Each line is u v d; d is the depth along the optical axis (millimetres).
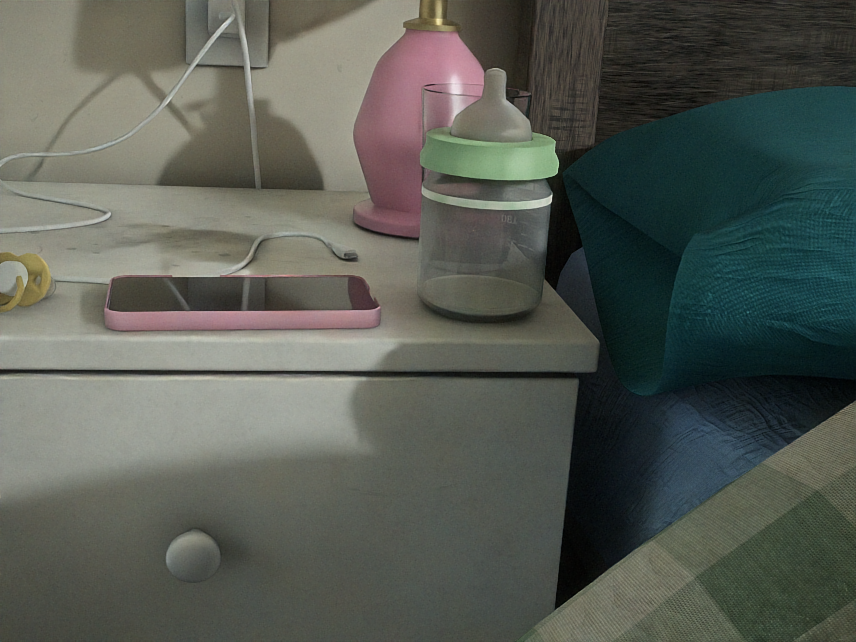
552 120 950
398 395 621
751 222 504
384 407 622
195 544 602
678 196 727
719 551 232
